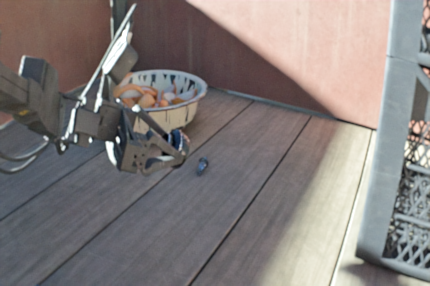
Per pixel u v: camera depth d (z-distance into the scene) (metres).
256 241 0.656
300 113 1.166
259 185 0.811
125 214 0.714
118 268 0.589
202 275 0.585
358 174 0.851
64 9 1.200
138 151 0.493
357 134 1.044
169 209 0.733
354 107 1.089
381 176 0.534
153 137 0.521
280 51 1.169
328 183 0.818
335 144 0.985
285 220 0.707
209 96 1.275
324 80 1.118
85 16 1.299
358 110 1.084
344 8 1.015
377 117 1.056
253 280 0.575
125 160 0.489
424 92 0.467
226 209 0.737
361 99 1.069
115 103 0.521
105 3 1.377
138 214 0.716
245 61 1.246
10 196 0.742
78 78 1.332
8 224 0.660
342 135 1.035
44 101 0.415
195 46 1.332
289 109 1.191
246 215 0.721
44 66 0.404
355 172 0.859
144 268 0.593
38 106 0.389
